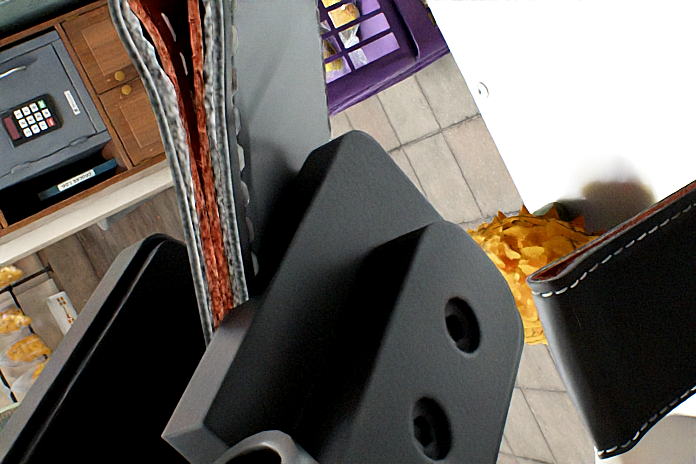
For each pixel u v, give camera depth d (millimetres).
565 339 222
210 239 88
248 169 88
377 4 1586
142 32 79
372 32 1641
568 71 285
